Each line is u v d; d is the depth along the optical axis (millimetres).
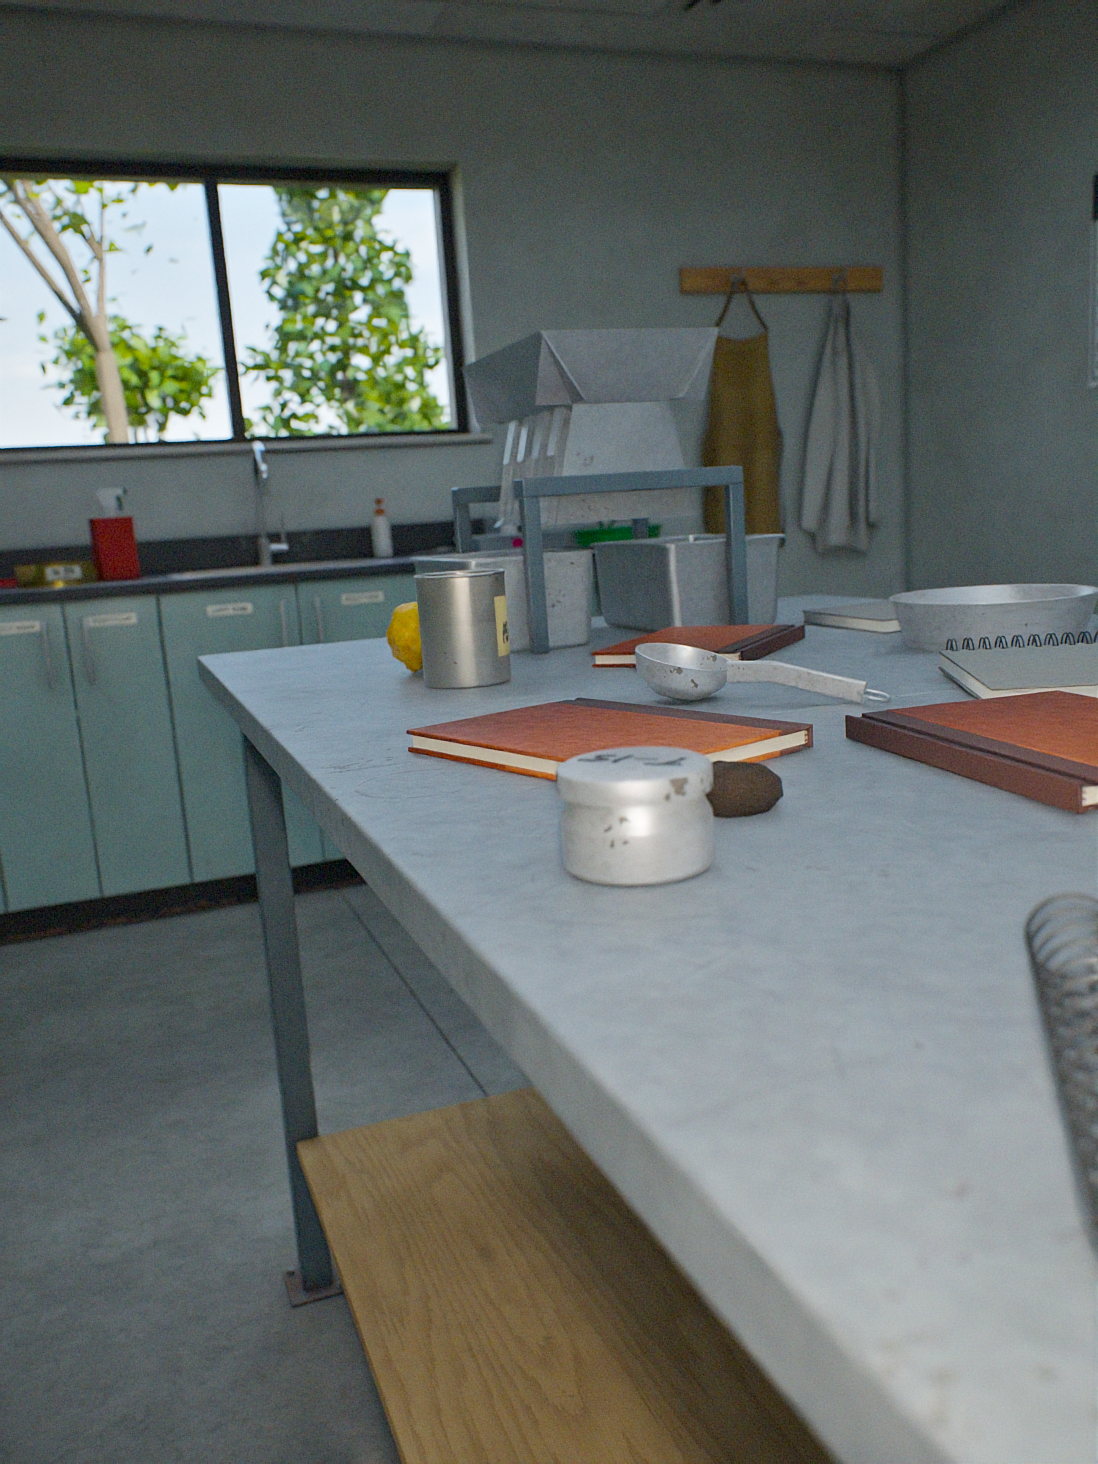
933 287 4330
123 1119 2191
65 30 3443
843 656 1136
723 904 465
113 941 3161
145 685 3160
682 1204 288
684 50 4027
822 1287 238
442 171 3967
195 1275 1717
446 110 3828
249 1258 1748
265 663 1410
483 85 3857
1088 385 3731
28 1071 2418
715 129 4142
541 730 773
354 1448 1379
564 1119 364
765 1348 256
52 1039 2565
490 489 1520
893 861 504
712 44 3992
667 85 4063
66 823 3141
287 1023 1593
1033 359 3928
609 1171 332
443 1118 1653
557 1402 1117
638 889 490
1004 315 4024
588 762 513
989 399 4135
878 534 4588
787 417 4388
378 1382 1162
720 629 1299
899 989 376
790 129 4236
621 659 1166
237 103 3620
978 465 4223
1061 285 3784
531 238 3977
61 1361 1560
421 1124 1641
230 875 3304
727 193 4189
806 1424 1072
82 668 3102
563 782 500
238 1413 1446
